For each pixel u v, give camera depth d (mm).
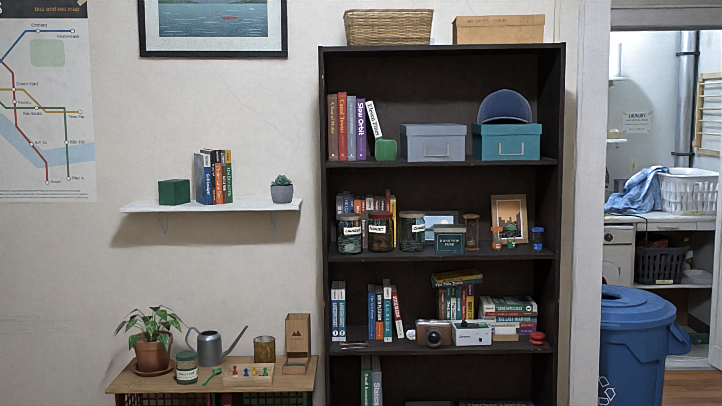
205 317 2758
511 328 2512
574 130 2652
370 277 2686
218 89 2637
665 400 3872
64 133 2659
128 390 2416
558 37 2592
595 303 2724
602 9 2572
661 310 3042
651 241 4866
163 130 2659
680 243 4678
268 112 2648
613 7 3981
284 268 2730
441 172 2630
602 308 3060
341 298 2513
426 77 2582
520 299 2629
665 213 4604
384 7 2593
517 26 2303
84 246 2721
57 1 2593
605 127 2631
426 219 2570
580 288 2716
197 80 2632
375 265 2680
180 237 2715
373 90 2589
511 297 2658
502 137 2332
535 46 2277
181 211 2701
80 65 2625
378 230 2430
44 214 2705
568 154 2664
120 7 2597
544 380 2542
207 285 2741
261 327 2763
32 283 2743
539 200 2578
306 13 2597
